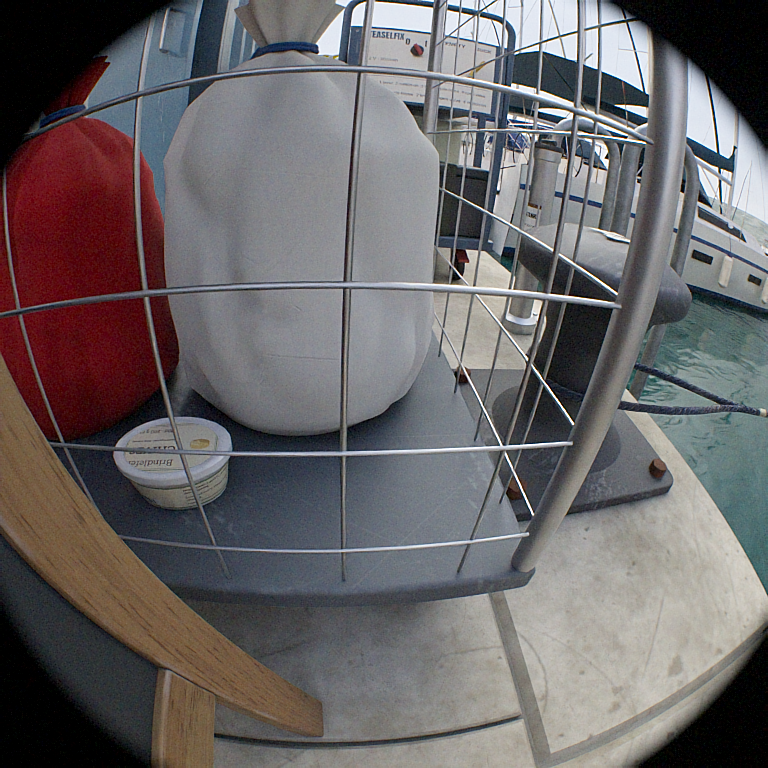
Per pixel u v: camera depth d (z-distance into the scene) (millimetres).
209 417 435
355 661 367
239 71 105
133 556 146
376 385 385
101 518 132
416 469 399
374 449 418
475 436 438
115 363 347
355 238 312
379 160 280
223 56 1212
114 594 123
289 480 372
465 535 335
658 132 127
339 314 328
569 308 525
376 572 299
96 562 119
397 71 113
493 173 1084
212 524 318
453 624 413
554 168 825
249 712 196
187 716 129
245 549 253
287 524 330
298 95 237
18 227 219
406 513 352
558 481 251
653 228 153
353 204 145
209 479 318
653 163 138
